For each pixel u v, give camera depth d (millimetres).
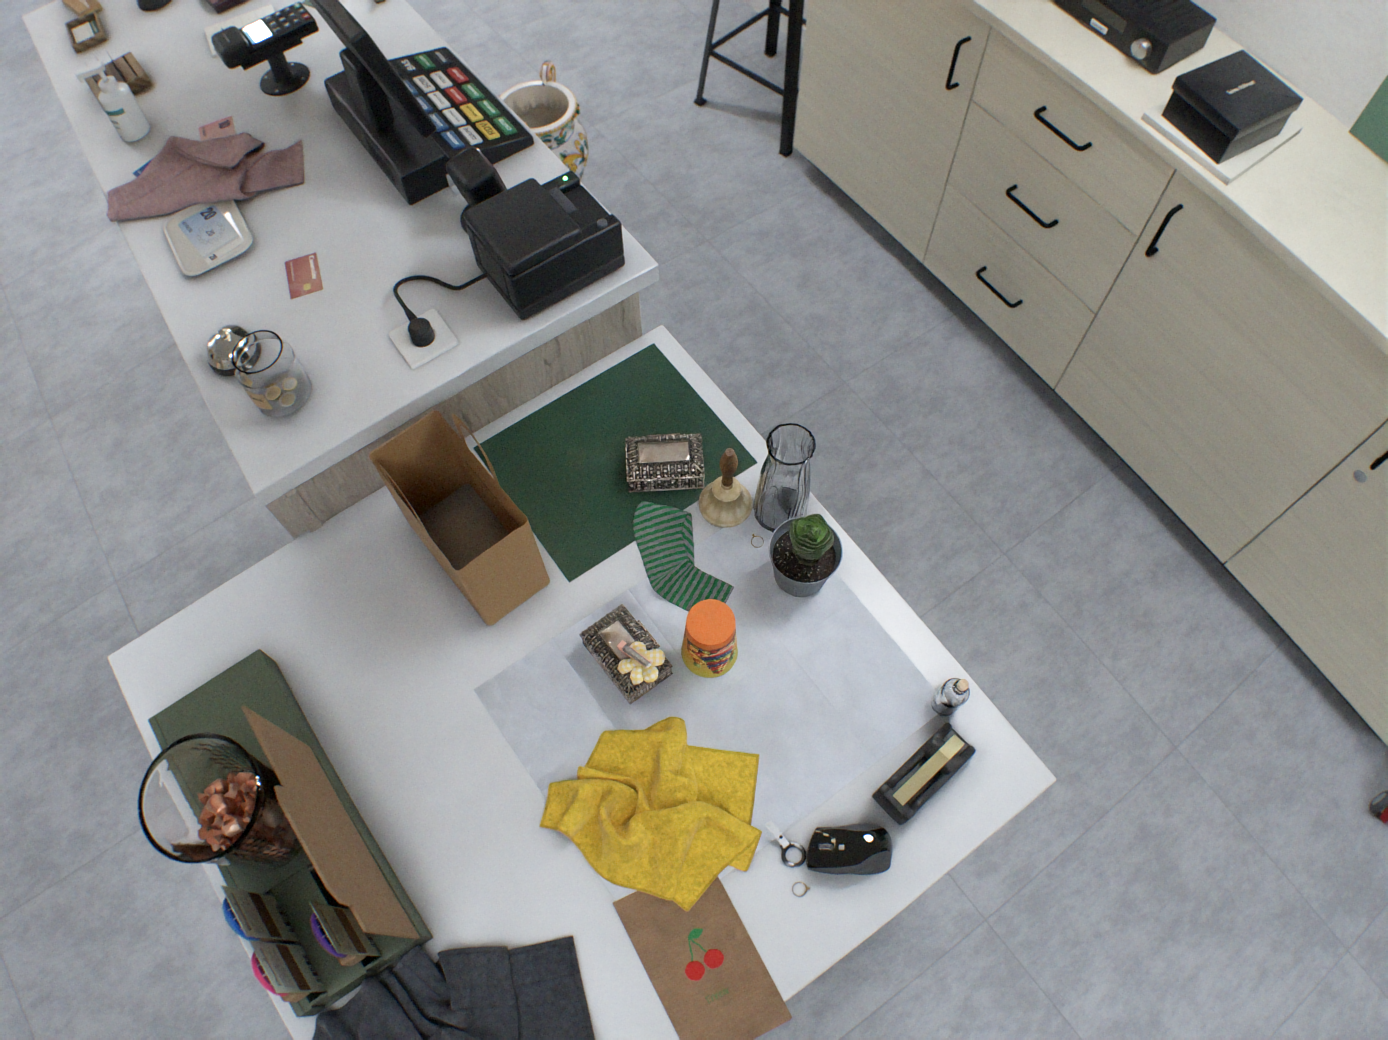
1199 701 2109
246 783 1118
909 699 1355
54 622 2165
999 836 1980
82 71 1505
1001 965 1862
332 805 1166
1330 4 1597
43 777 1998
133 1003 1794
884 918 1223
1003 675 2139
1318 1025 1785
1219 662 2151
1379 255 1556
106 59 1765
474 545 1456
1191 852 1957
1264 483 1921
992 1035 1800
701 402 1570
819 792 1297
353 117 1566
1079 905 1913
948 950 1877
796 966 1196
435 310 1452
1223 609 2210
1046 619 2199
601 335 1559
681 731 1311
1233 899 1910
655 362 1604
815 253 2675
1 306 2603
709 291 2610
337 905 1199
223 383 1401
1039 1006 1823
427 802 1284
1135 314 1990
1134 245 1889
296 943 1142
